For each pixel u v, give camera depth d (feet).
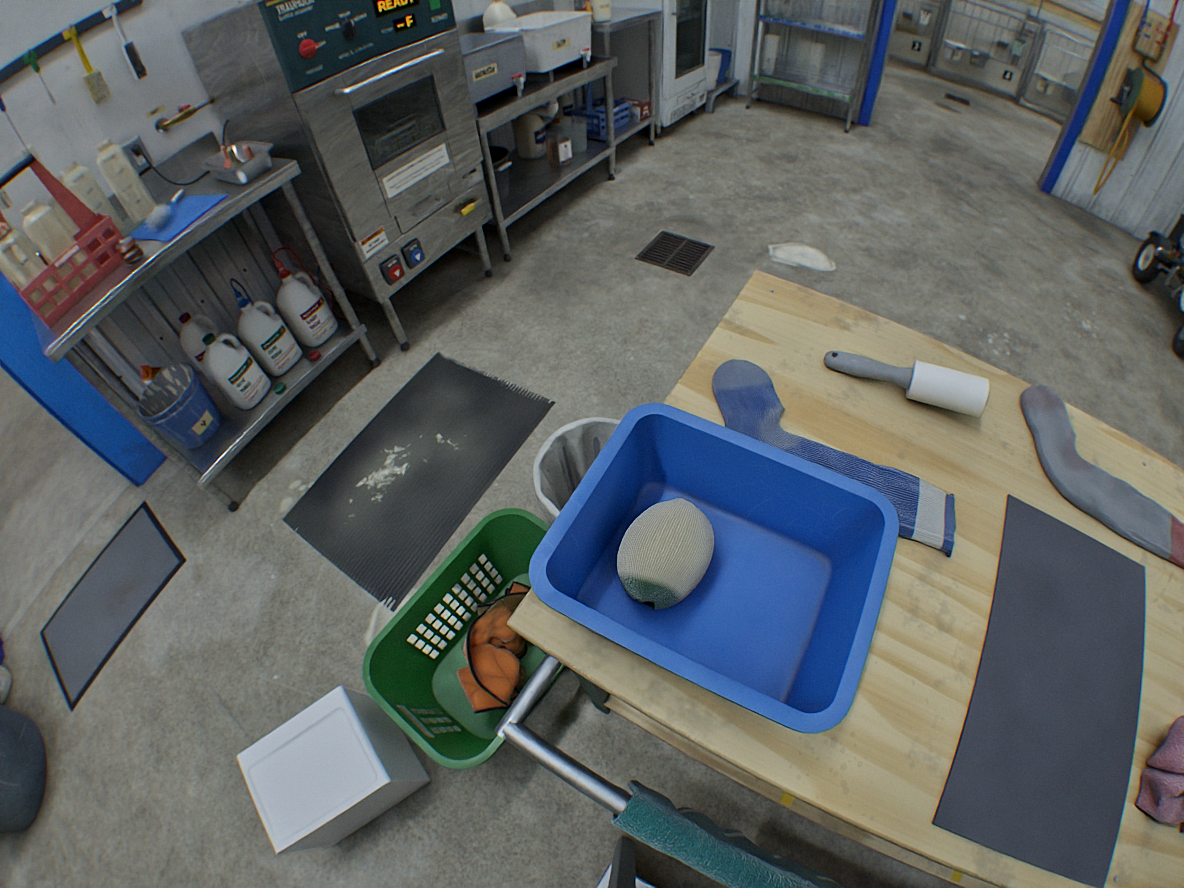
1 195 2.694
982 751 1.156
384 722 3.586
